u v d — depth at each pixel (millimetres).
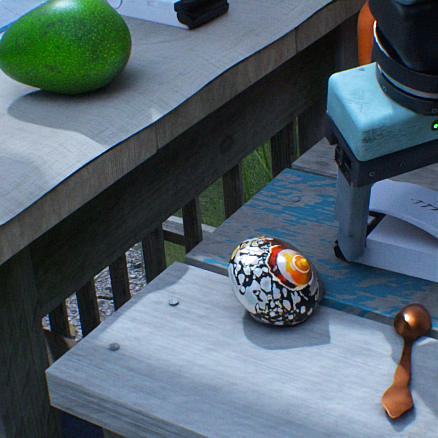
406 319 684
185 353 687
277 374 661
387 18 608
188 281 756
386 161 655
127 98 809
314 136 1137
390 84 635
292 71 1016
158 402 647
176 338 701
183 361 680
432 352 666
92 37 779
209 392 652
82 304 1838
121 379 669
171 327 712
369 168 653
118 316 727
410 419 615
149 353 689
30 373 777
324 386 648
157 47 893
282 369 665
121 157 778
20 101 821
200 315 721
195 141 907
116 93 819
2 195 703
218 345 691
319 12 974
